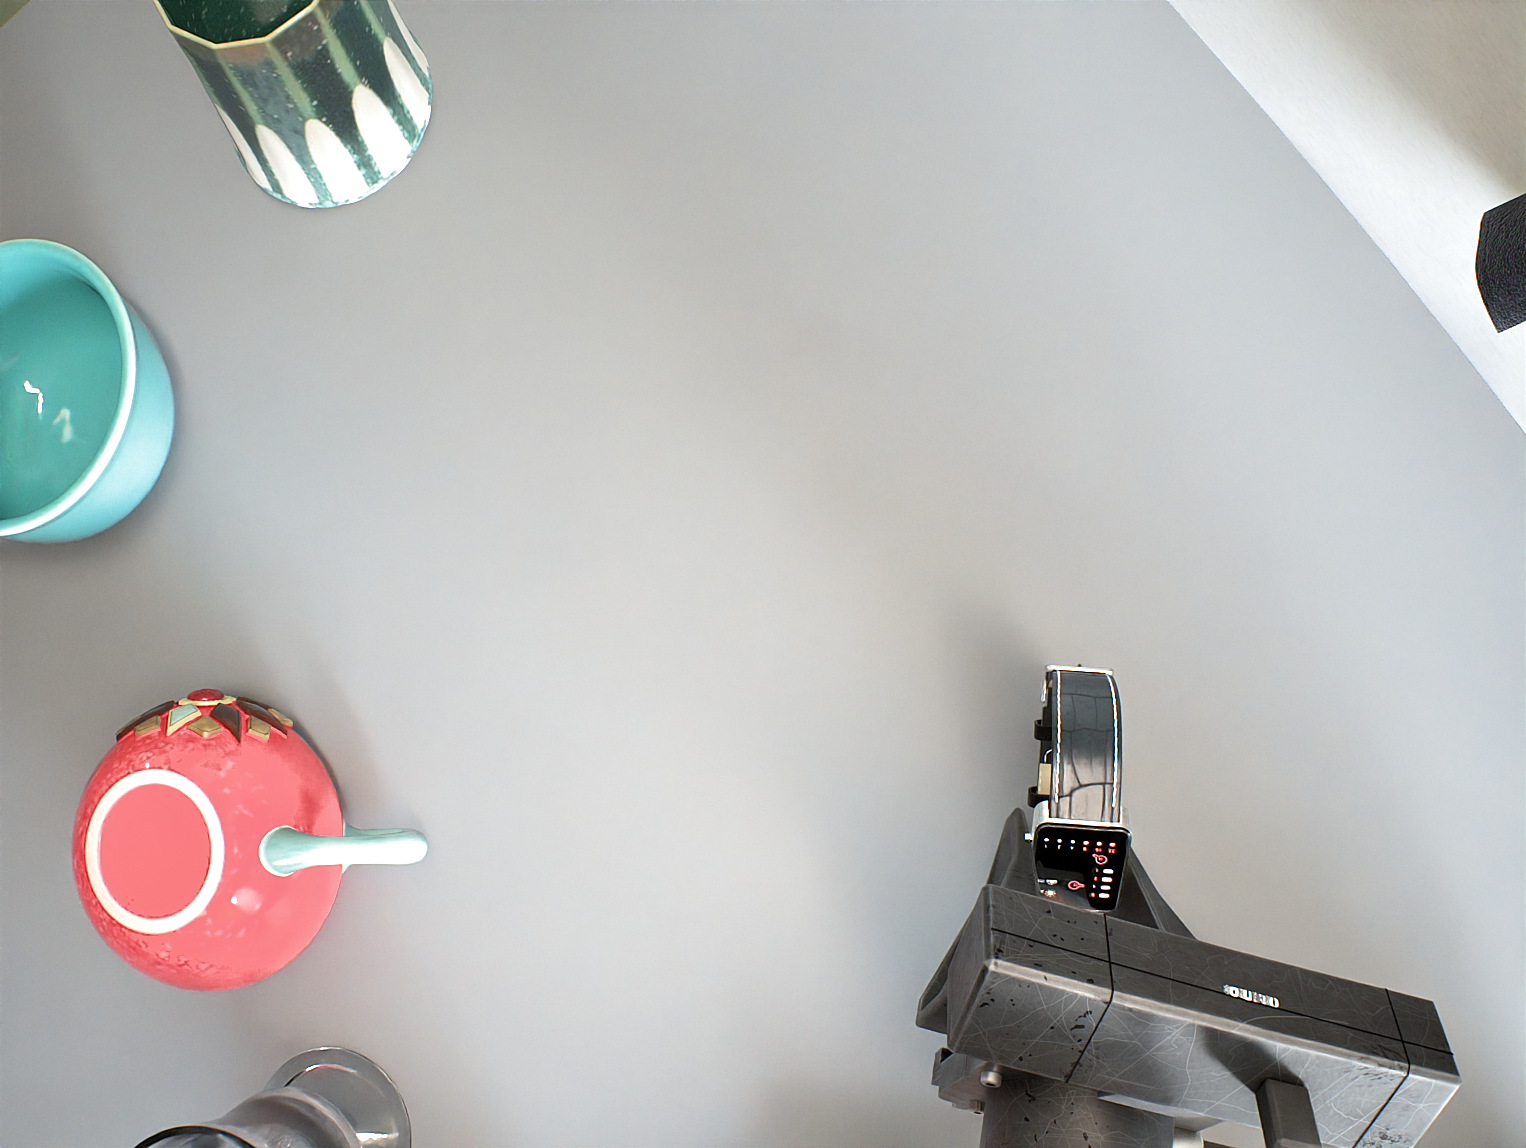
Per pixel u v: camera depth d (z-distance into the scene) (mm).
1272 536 568
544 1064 528
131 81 582
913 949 539
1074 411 573
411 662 549
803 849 543
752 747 548
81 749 539
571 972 533
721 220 580
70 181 575
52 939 527
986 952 276
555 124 585
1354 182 1271
